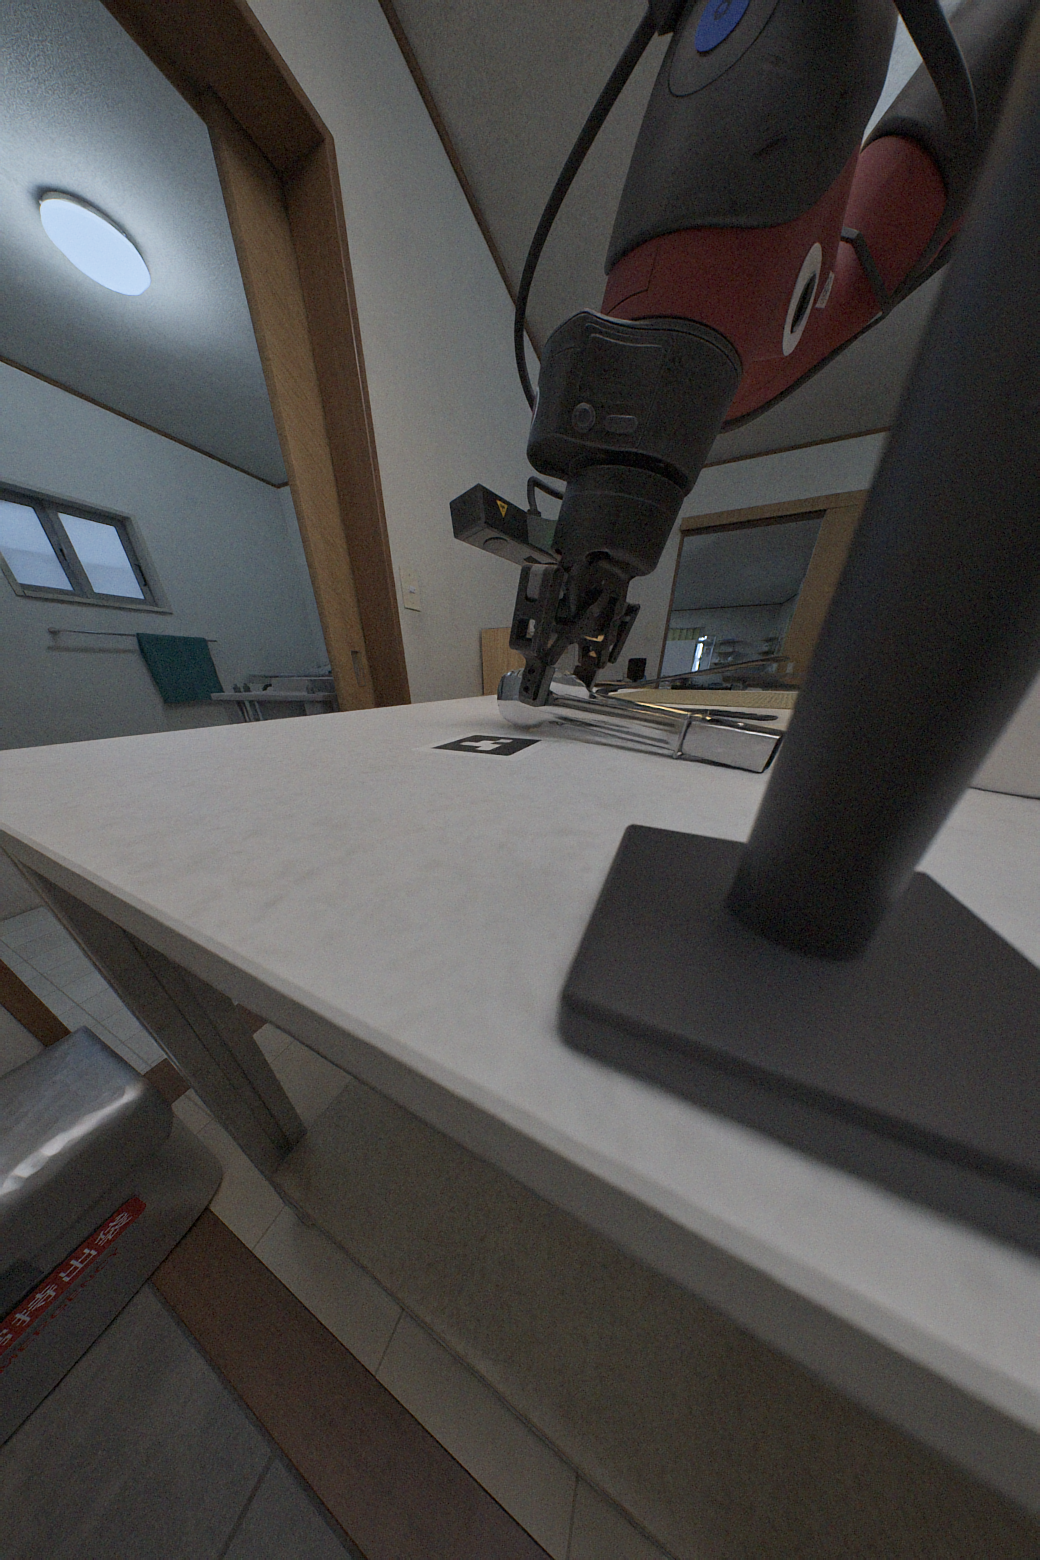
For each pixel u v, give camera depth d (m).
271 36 0.519
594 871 0.087
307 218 0.650
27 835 0.107
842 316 0.216
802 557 3.801
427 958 0.061
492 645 1.316
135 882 0.083
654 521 0.200
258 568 2.315
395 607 0.920
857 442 1.839
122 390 1.546
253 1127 0.378
